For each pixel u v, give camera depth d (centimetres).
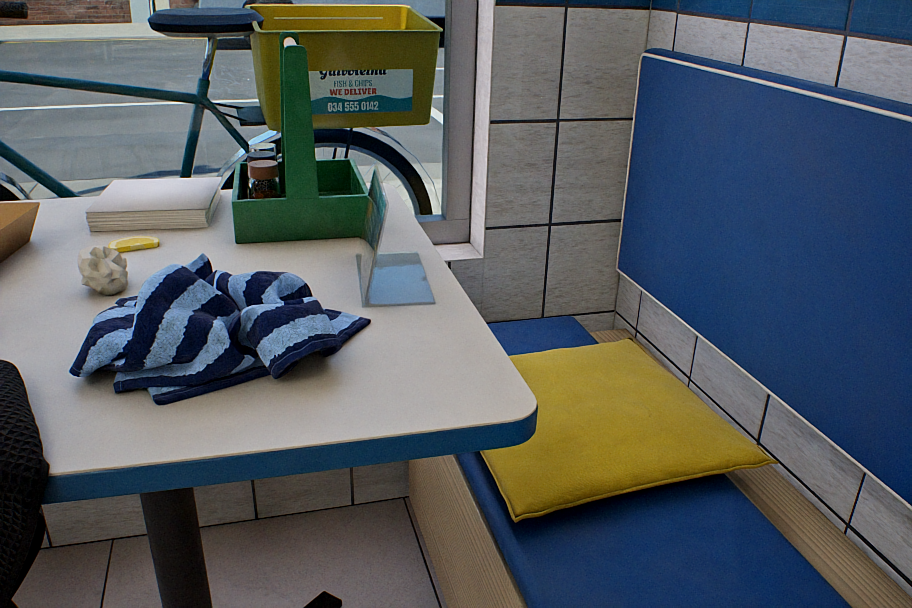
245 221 91.6
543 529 90.0
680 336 135.4
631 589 81.4
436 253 91.5
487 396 61.4
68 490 51.1
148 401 59.1
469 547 110.1
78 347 66.9
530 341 135.4
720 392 124.7
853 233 86.1
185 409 58.2
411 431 56.5
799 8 98.7
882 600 87.1
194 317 59.8
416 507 148.5
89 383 61.2
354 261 88.3
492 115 135.1
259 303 66.3
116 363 60.1
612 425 101.1
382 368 65.1
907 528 88.5
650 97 127.1
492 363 66.6
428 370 65.0
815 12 95.9
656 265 130.3
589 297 156.4
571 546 87.4
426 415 58.6
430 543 138.1
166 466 52.3
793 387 98.6
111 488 51.8
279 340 61.1
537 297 152.9
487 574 101.8
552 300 154.2
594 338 138.2
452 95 140.5
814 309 93.5
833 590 81.6
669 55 121.2
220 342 59.8
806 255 94.1
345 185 112.4
